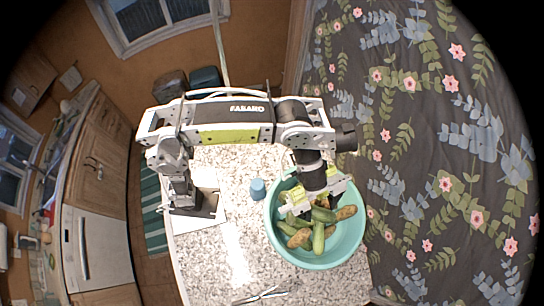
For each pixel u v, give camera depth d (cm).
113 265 94.5
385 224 43.7
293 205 36.3
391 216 40.2
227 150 69.7
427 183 24.3
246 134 21.2
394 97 24.9
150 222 138.1
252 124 20.3
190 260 59.0
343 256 45.0
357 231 47.9
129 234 135.9
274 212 59.1
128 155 156.4
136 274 126.4
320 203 59.0
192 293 55.8
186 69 120.3
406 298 33.4
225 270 58.0
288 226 54.4
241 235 61.0
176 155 25.1
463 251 14.3
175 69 115.0
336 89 45.4
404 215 34.4
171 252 60.0
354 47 26.5
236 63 131.7
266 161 68.0
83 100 76.1
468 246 12.9
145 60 88.8
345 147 26.4
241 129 20.1
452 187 17.0
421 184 26.3
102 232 92.4
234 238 60.8
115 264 97.3
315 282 56.1
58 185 52.4
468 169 11.8
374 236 50.7
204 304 54.8
